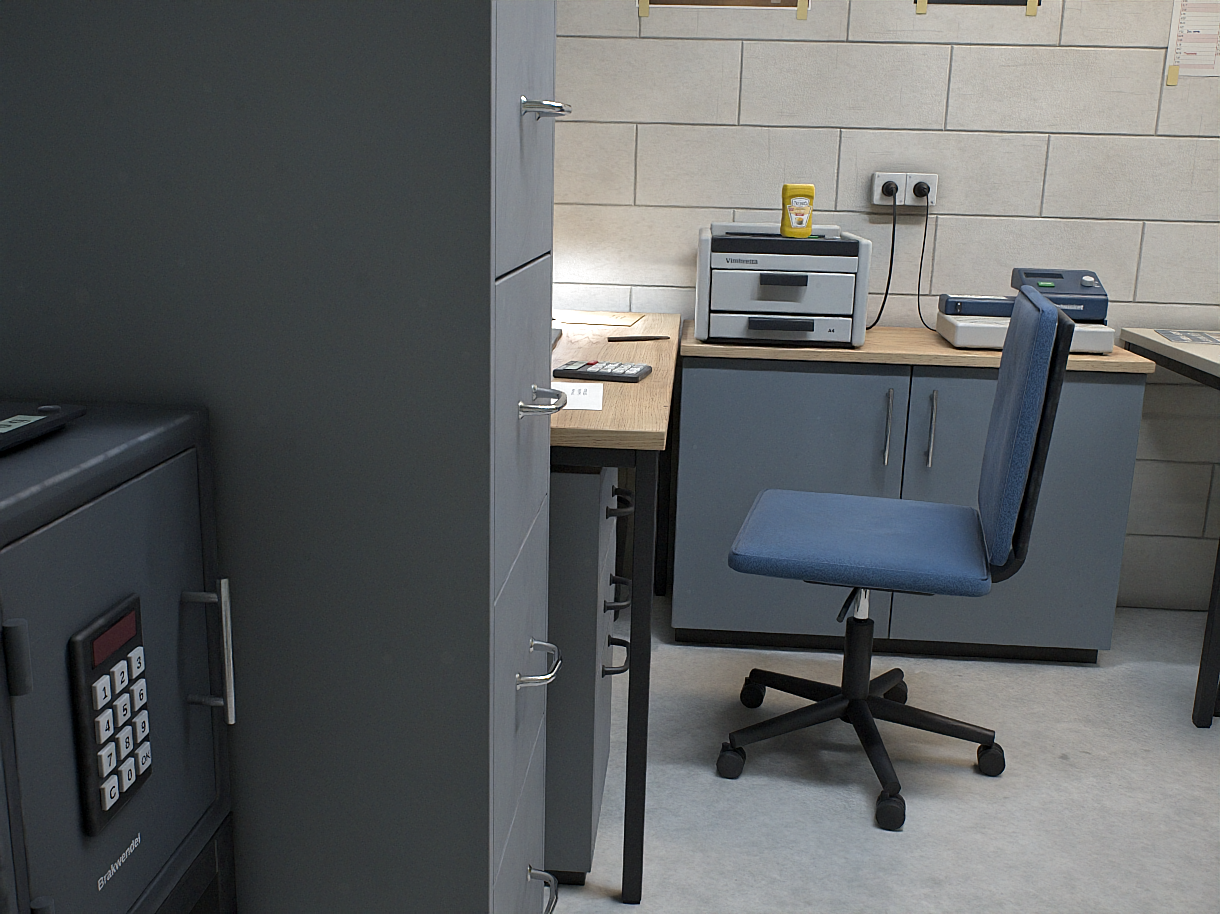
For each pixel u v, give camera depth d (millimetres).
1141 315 2933
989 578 1936
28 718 816
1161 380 2966
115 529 929
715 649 2762
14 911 805
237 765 1207
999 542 1916
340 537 1142
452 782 1194
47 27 1050
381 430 1114
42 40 1053
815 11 2824
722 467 2644
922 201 2857
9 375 1128
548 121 1427
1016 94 2835
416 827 1209
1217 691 2470
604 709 1983
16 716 801
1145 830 2035
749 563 2008
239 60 1045
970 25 2807
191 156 1067
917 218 2918
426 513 1130
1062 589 2652
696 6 2840
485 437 1108
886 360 2542
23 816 815
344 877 1229
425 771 1193
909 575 1946
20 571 798
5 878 793
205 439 1088
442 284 1078
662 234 2971
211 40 1042
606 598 1910
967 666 2704
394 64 1036
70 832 879
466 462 1115
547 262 1476
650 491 1637
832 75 2855
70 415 958
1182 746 2345
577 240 2990
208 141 1063
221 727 1156
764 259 2529
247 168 1066
